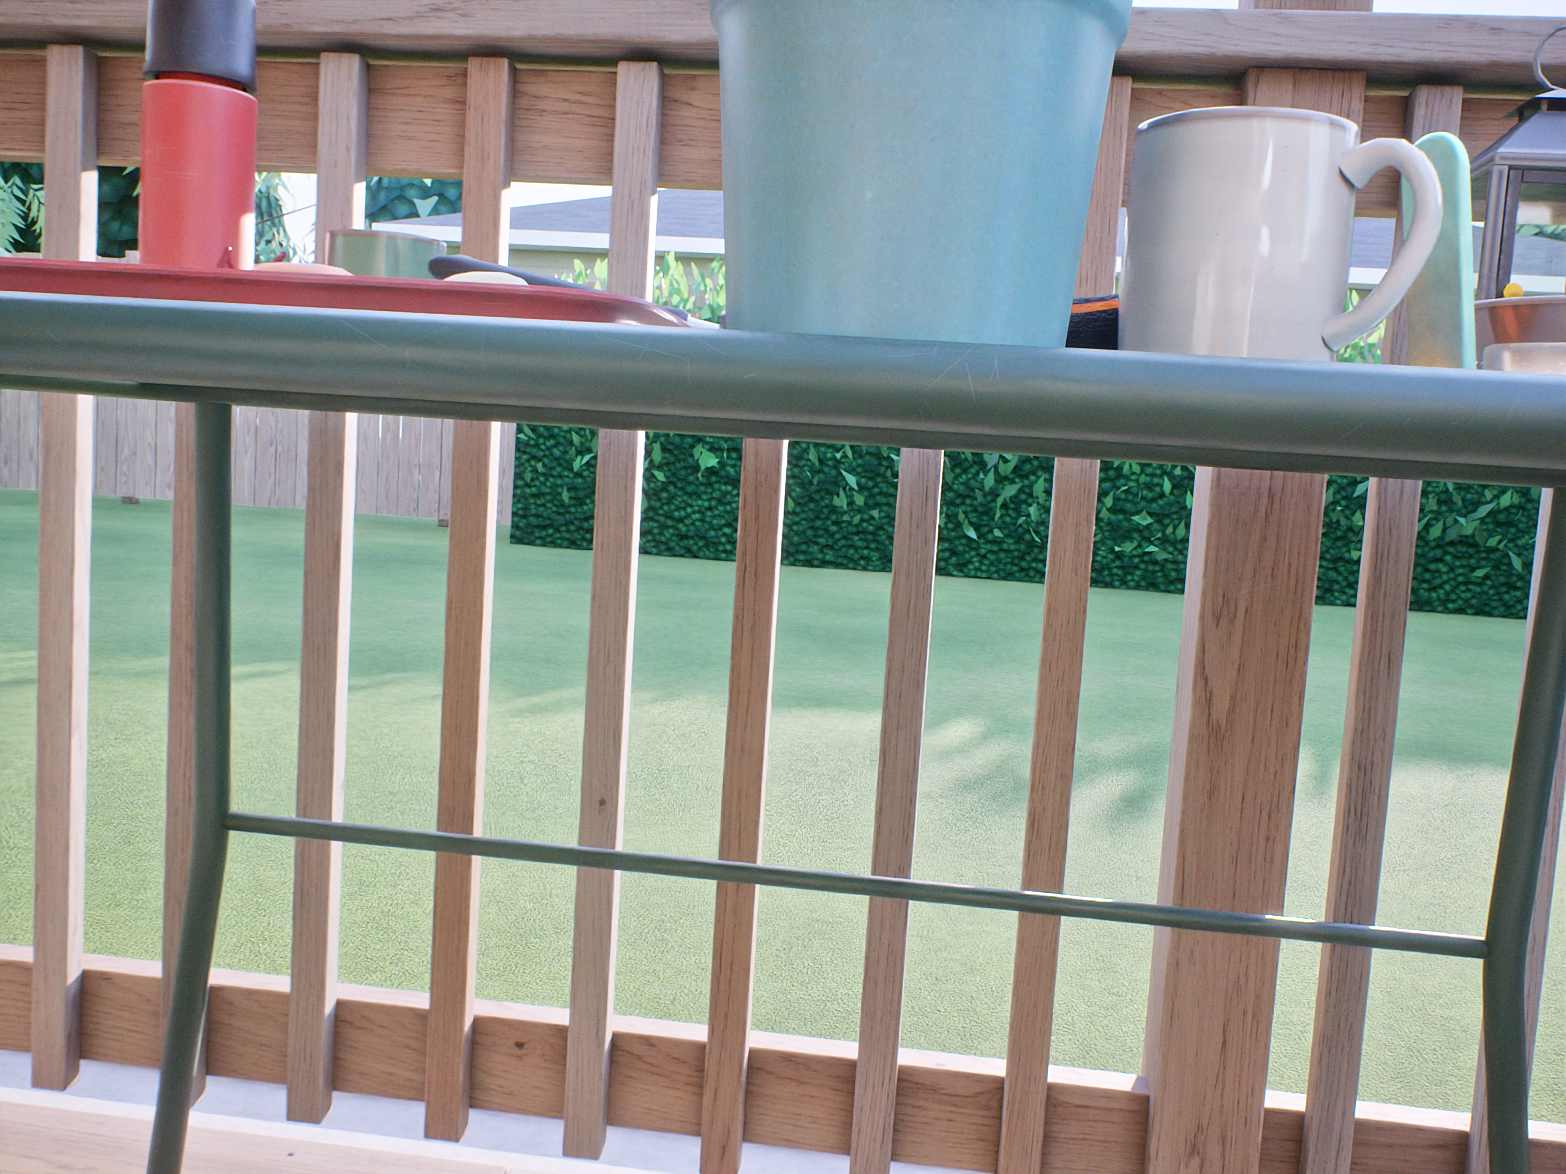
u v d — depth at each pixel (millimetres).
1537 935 1131
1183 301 507
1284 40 1078
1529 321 684
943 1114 1234
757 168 481
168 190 990
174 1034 1182
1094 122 488
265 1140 1374
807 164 466
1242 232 497
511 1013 1291
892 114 453
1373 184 1124
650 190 1175
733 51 488
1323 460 1073
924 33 448
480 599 1223
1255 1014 1166
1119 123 1121
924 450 1162
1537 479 1056
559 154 1208
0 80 1268
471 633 1226
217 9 988
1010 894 1071
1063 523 1152
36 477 10476
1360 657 1131
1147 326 519
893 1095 1212
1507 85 1115
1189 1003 1173
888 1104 1212
